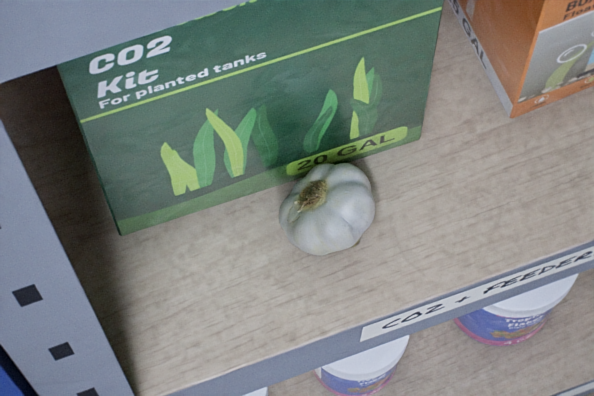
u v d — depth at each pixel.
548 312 1.102
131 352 0.736
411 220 0.759
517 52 0.723
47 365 0.610
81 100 0.604
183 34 0.582
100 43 0.387
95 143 0.646
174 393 0.732
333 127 0.719
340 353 0.779
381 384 1.116
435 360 1.144
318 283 0.748
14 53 0.376
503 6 0.716
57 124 0.779
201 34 0.587
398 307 0.743
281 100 0.670
